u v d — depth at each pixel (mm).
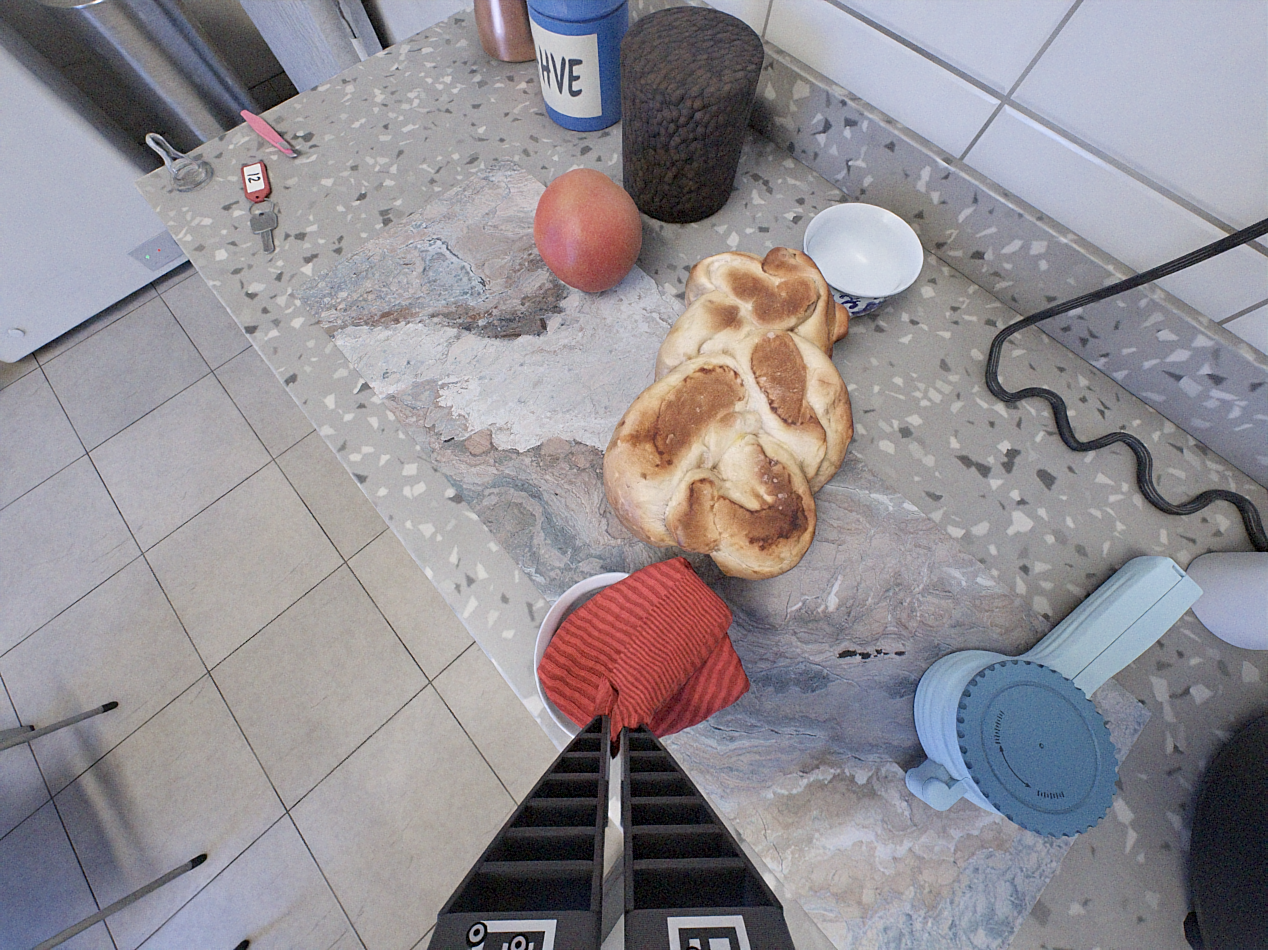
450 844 966
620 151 395
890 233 317
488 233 364
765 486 227
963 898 224
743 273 265
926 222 345
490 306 341
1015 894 225
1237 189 227
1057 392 318
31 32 1242
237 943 911
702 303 263
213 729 1037
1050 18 236
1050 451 303
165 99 1213
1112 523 287
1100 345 311
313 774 1008
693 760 244
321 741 1029
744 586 274
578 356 326
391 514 290
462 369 323
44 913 925
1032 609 269
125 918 923
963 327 335
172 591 1137
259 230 364
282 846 964
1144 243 267
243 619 1115
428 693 1062
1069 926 221
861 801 238
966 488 295
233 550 1171
